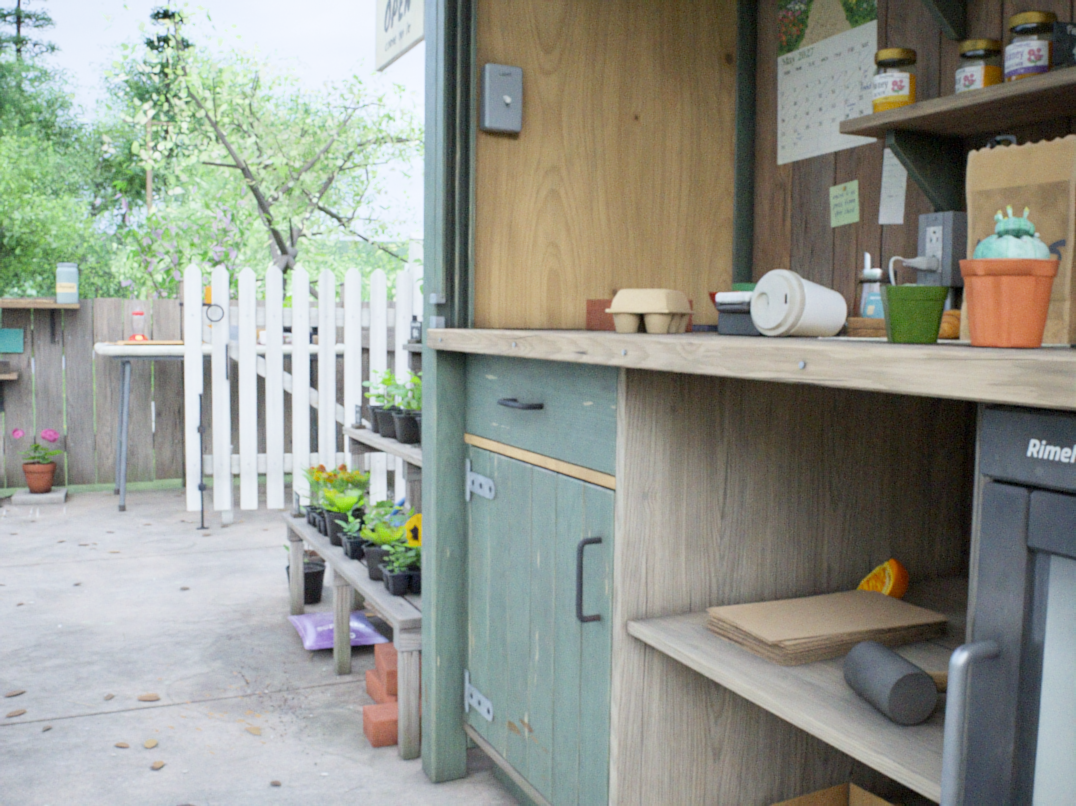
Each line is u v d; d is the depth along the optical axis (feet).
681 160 6.731
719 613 4.318
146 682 7.970
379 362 14.403
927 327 3.379
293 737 6.988
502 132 6.189
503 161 6.206
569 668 4.990
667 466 4.568
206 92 25.802
